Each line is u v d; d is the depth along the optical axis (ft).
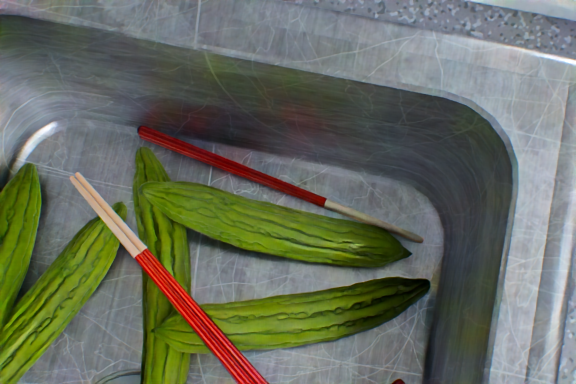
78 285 2.303
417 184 2.432
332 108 2.099
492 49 1.930
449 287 2.278
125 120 2.453
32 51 2.127
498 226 1.935
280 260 2.418
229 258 2.419
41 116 2.444
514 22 1.956
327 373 2.359
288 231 2.300
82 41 2.026
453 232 2.346
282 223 2.305
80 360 2.367
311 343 2.302
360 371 2.360
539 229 1.859
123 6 1.957
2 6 1.958
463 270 2.167
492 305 1.852
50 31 2.010
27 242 2.318
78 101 2.388
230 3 1.952
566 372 1.810
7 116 2.337
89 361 2.367
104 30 1.956
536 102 1.912
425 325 2.381
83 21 1.952
